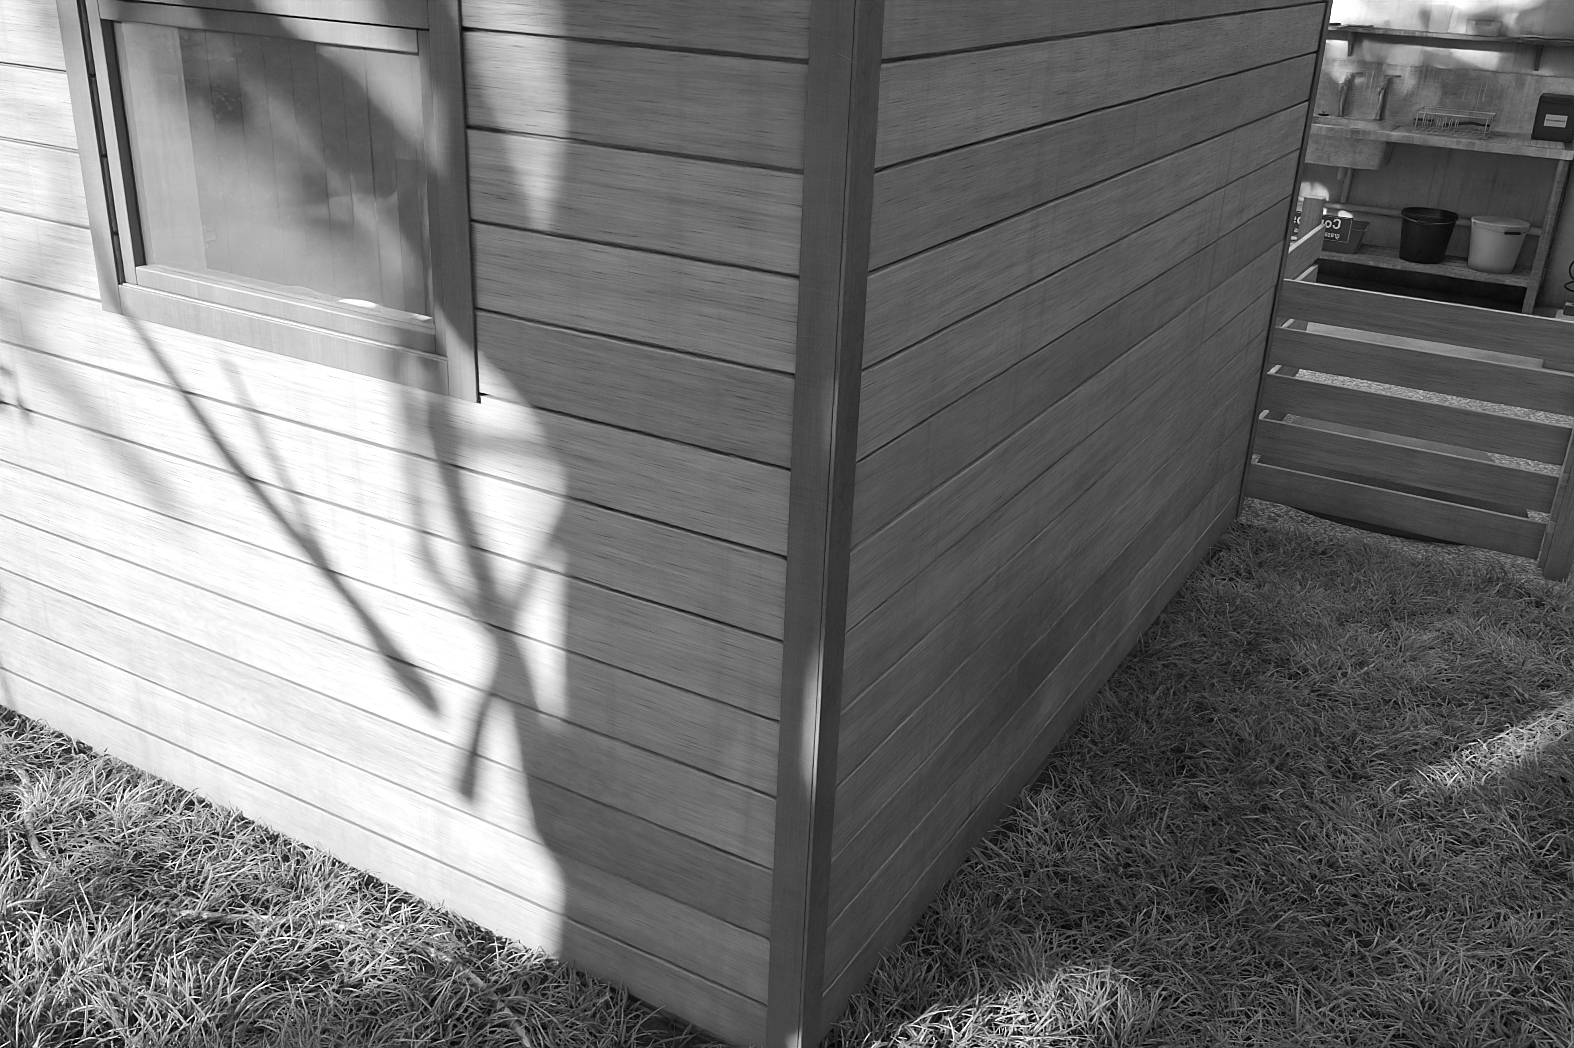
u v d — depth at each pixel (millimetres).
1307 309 4673
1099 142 2675
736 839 2320
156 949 2675
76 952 2610
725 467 2087
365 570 2568
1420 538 4753
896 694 2417
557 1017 2509
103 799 3069
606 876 2508
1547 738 3519
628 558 2239
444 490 2398
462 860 2699
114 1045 2398
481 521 2378
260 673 2831
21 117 2647
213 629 2865
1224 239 3732
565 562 2311
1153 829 3126
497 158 2113
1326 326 7323
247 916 2744
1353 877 3010
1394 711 3663
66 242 2697
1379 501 4755
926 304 2147
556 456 2247
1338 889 2931
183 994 2469
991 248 2322
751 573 2125
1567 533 4431
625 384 2129
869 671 2290
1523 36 7450
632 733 2362
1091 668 3562
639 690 2322
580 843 2514
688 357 2055
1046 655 3165
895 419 2146
